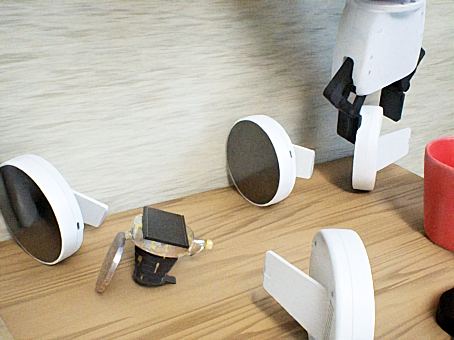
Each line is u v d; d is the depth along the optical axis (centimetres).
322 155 74.1
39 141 52.4
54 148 53.5
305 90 67.9
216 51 59.0
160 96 57.5
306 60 66.1
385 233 57.5
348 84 59.7
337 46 57.0
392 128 79.7
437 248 55.1
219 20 57.7
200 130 61.9
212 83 60.3
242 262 51.8
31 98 50.5
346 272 34.6
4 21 46.7
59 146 53.7
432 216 54.6
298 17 63.0
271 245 54.7
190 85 58.9
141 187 60.6
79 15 49.8
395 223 59.5
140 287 47.9
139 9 52.6
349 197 64.9
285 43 63.4
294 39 63.9
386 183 68.7
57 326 43.0
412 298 47.5
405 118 80.4
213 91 60.7
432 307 46.5
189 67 58.0
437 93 82.1
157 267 45.9
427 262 52.7
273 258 40.7
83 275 49.2
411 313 45.7
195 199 63.3
